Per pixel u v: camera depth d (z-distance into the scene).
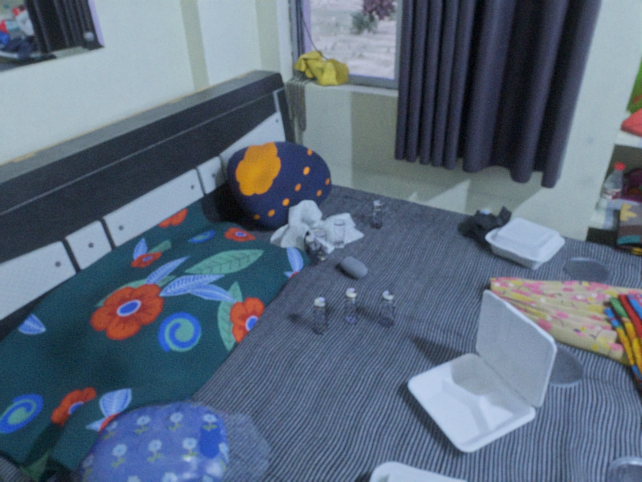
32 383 1.247
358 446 1.106
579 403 1.188
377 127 2.109
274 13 2.091
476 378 1.263
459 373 1.258
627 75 1.563
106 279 1.476
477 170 1.844
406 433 1.132
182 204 1.757
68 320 1.356
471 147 1.786
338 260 1.736
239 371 1.306
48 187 1.329
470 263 1.700
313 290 1.594
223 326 1.355
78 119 1.627
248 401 1.221
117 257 1.529
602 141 1.693
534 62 1.563
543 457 1.070
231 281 1.438
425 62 1.766
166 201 1.691
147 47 1.795
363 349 1.363
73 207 1.418
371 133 2.138
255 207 1.788
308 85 2.180
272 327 1.449
